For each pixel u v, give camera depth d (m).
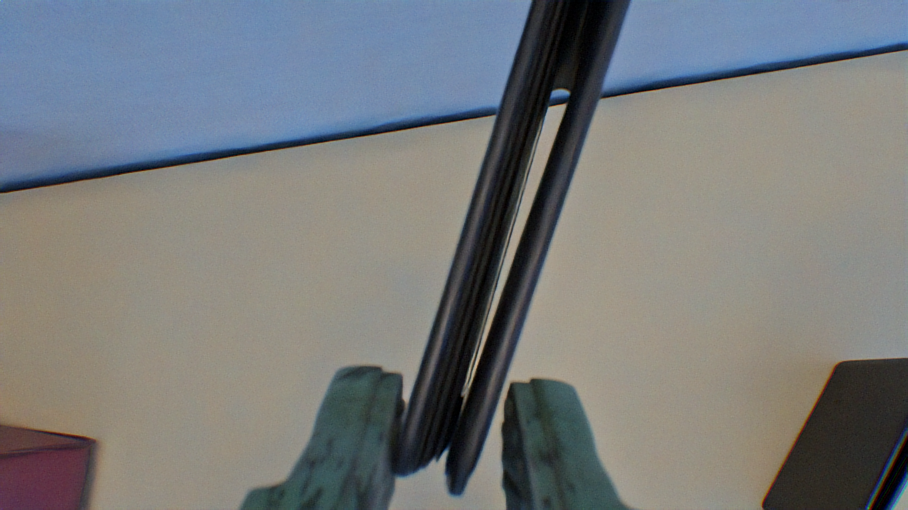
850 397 0.357
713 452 0.385
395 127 0.448
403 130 0.431
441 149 0.427
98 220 0.421
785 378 0.393
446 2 0.312
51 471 0.339
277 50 0.329
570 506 0.067
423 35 0.338
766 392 0.392
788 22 0.390
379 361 0.399
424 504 0.382
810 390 0.391
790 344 0.397
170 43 0.309
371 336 0.402
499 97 0.427
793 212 0.414
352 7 0.304
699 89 0.433
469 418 0.076
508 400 0.097
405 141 0.429
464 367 0.102
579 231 0.414
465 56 0.367
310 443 0.077
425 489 0.383
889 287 0.404
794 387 0.392
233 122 0.400
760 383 0.393
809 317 0.400
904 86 0.431
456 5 0.316
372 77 0.373
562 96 0.442
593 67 0.085
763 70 0.454
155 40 0.304
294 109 0.396
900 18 0.409
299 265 0.413
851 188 0.417
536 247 0.079
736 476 0.382
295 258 0.414
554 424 0.085
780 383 0.393
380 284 0.409
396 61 0.360
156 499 0.385
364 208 0.420
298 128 0.424
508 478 0.091
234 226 0.419
